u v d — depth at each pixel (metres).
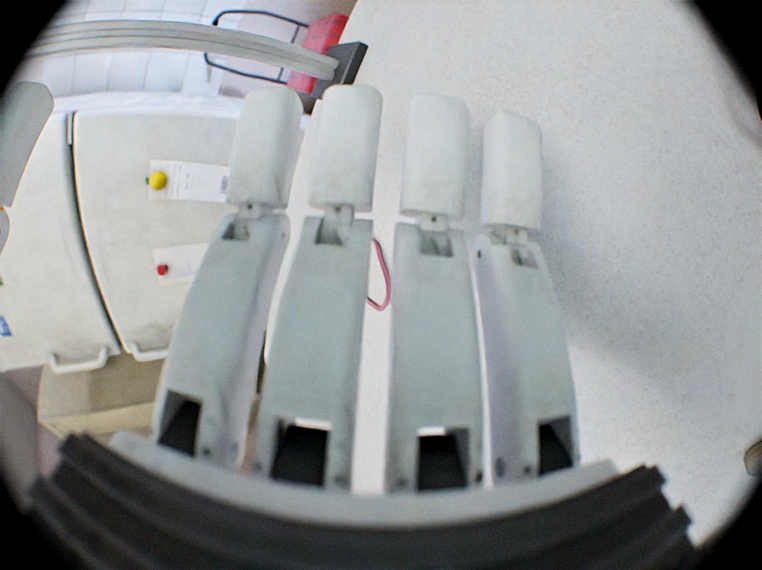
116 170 0.262
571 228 0.086
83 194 0.236
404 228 0.052
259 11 0.475
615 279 0.075
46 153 0.144
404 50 0.133
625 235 0.069
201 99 0.435
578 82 0.068
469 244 0.125
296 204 0.275
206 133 0.333
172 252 0.430
